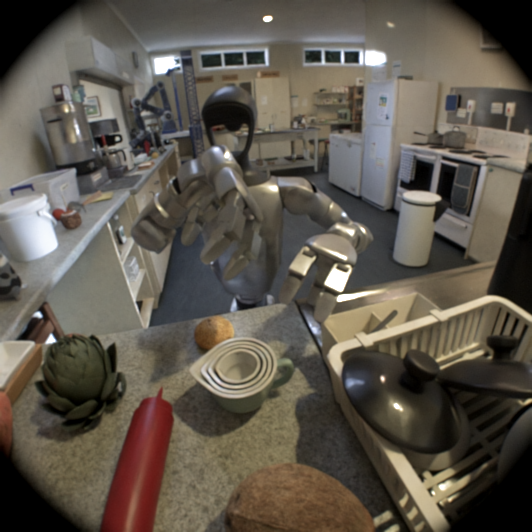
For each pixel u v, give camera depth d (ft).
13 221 2.657
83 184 5.578
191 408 1.304
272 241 2.172
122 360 1.593
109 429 1.210
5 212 2.587
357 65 24.384
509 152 7.519
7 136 4.307
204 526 0.869
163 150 11.243
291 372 1.262
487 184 6.893
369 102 11.365
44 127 5.142
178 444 1.148
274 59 22.985
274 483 0.727
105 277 4.938
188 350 1.641
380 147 11.264
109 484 0.991
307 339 1.657
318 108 25.643
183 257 9.410
